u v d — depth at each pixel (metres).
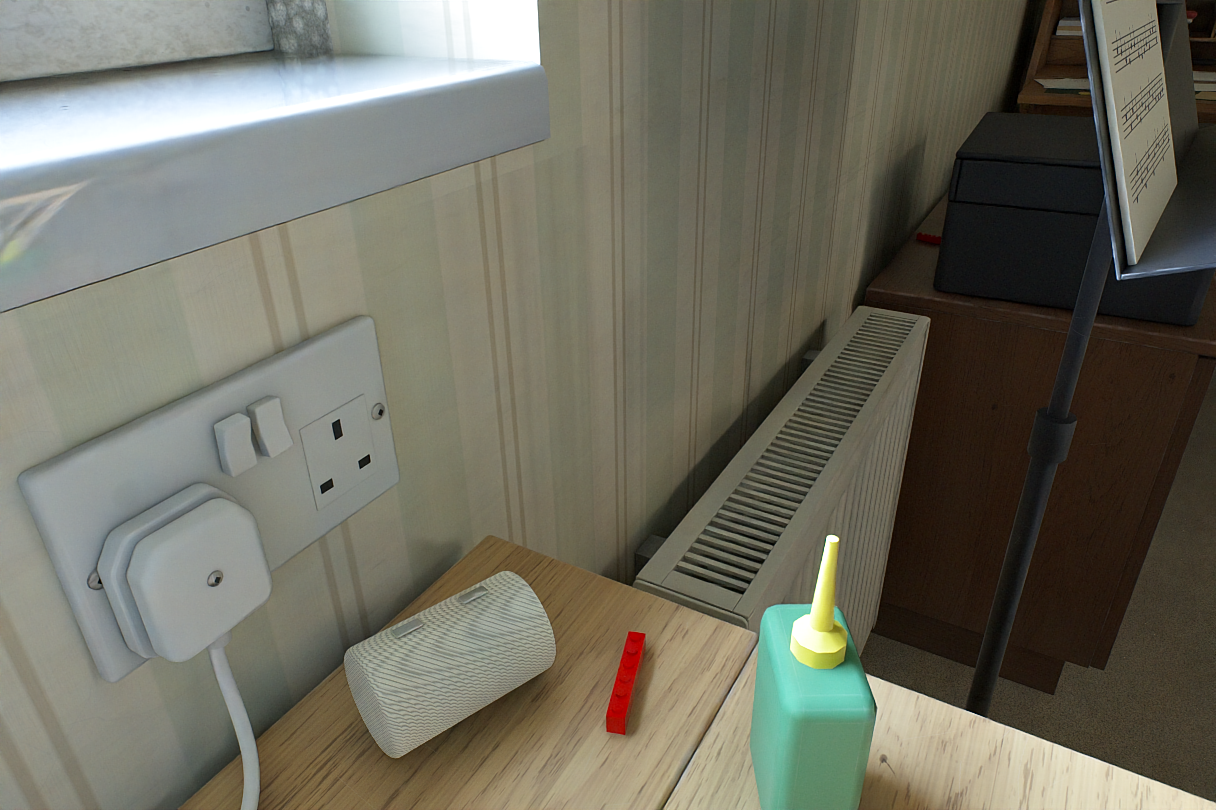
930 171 1.508
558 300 0.497
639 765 0.320
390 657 0.311
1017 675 1.313
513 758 0.324
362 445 0.364
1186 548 1.605
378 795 0.311
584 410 0.557
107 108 0.313
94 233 0.249
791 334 0.953
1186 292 0.997
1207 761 1.186
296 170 0.307
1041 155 1.020
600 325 0.549
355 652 0.314
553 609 0.398
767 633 0.282
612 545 0.647
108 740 0.298
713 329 0.732
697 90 0.596
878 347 0.945
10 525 0.252
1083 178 0.998
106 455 0.264
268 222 0.302
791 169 0.820
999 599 0.802
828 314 1.084
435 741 0.332
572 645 0.376
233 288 0.301
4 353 0.240
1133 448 1.076
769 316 0.865
